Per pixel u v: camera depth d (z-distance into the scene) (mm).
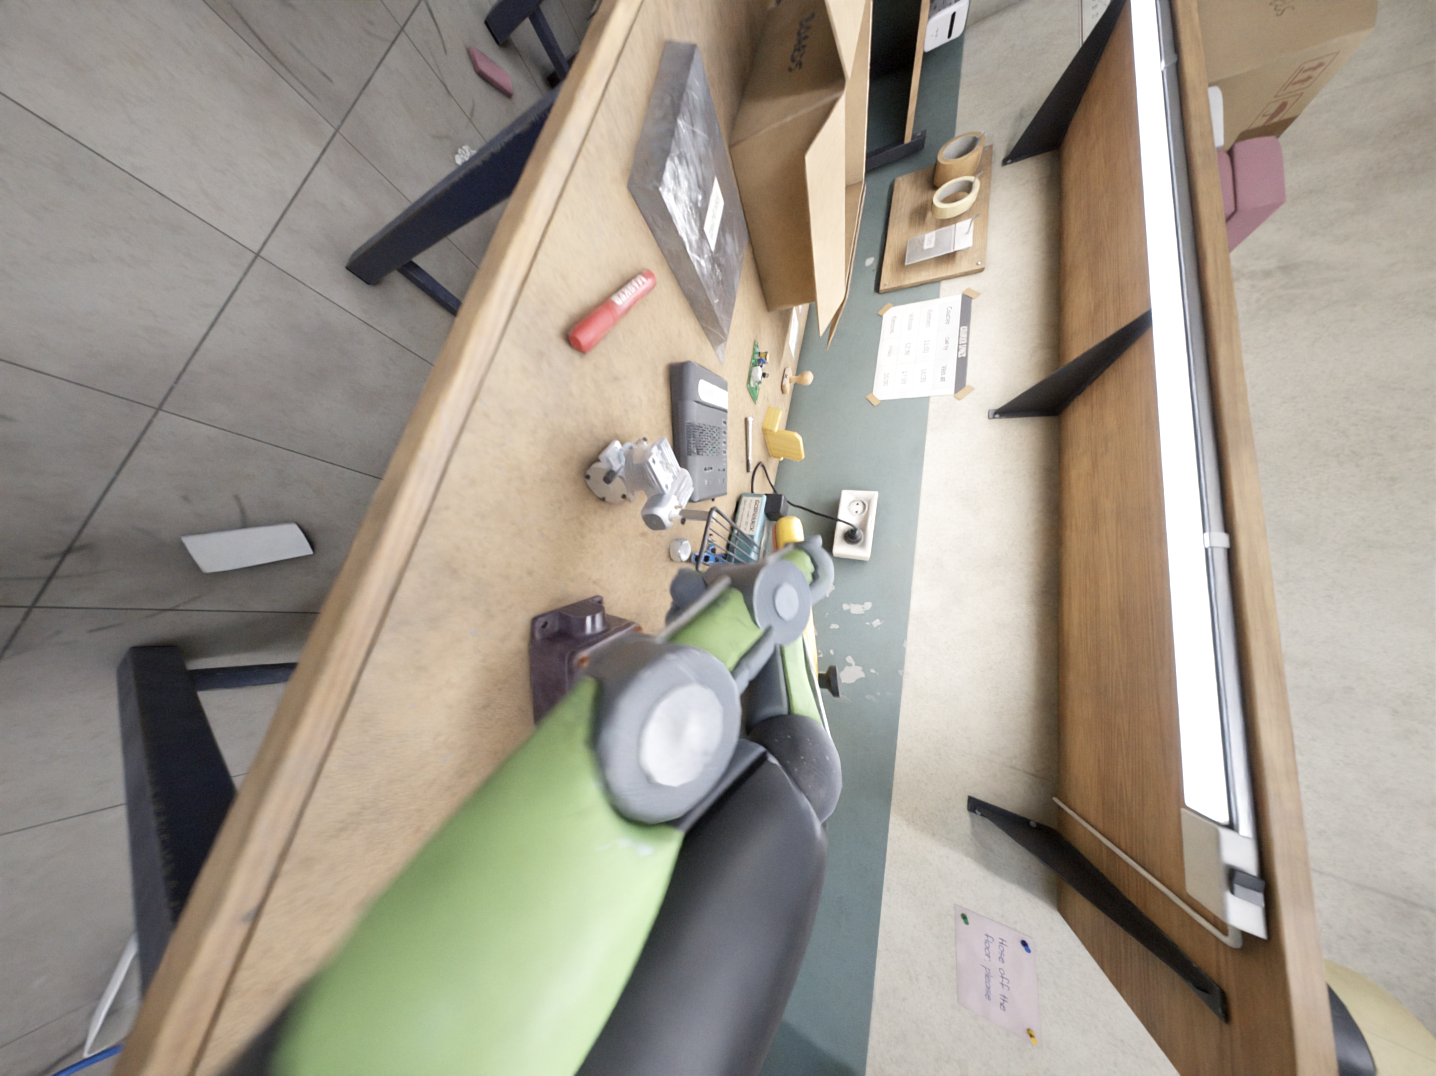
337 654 144
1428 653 389
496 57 812
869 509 656
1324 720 406
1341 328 490
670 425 360
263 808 130
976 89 895
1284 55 419
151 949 195
